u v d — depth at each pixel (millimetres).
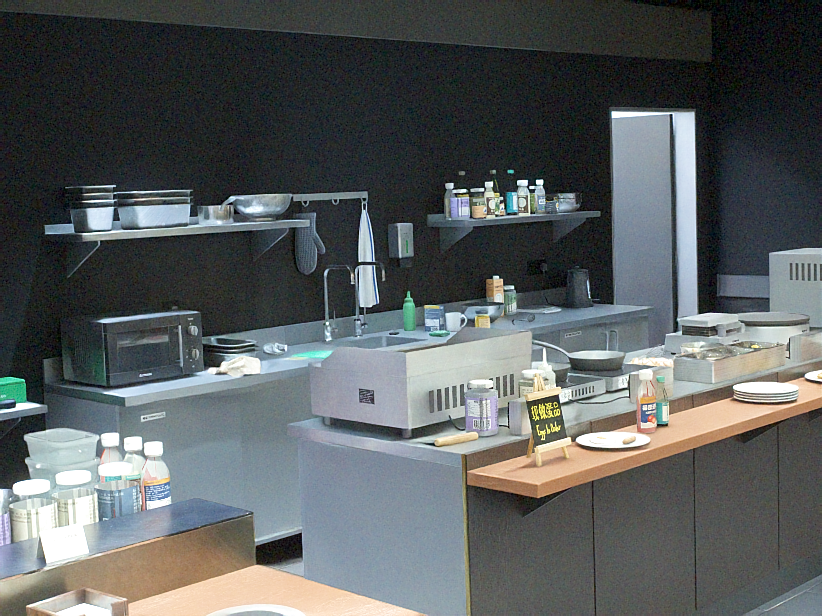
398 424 3920
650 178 9023
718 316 5454
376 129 6653
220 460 5341
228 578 2759
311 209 6359
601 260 8101
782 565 5044
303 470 4198
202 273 5904
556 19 7603
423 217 6931
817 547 5248
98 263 5511
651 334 9141
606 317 7115
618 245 9265
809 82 8353
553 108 7690
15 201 5223
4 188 5186
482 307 6846
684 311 8987
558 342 6897
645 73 8357
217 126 5929
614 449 3901
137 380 5179
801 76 8388
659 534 4411
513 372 4233
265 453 5542
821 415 5108
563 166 7783
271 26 6073
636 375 4366
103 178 5511
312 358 5792
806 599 5010
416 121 6861
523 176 7517
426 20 6818
